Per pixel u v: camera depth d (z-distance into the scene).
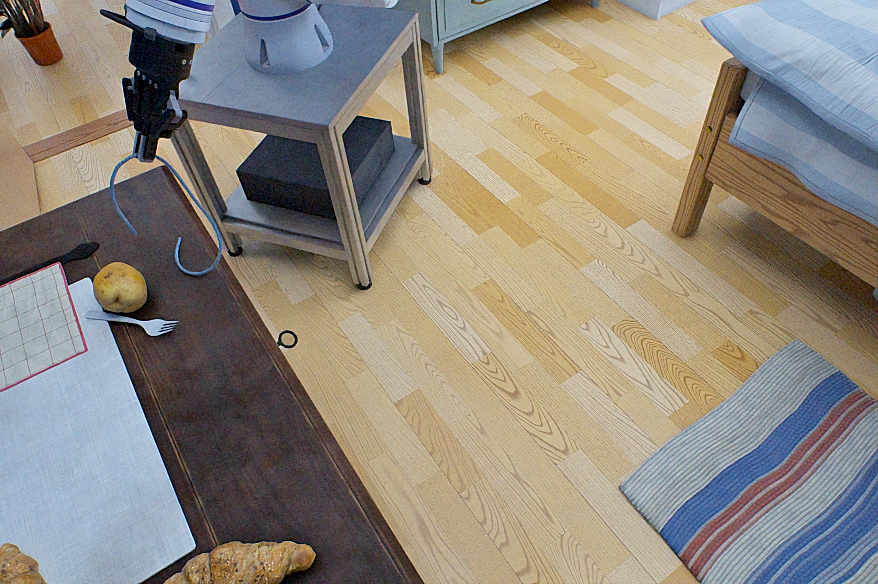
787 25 1.155
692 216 1.610
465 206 1.806
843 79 1.075
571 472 1.274
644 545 1.174
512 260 1.659
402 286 1.626
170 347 0.915
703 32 2.327
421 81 1.627
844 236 1.262
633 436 1.316
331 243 1.548
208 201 1.574
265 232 1.591
